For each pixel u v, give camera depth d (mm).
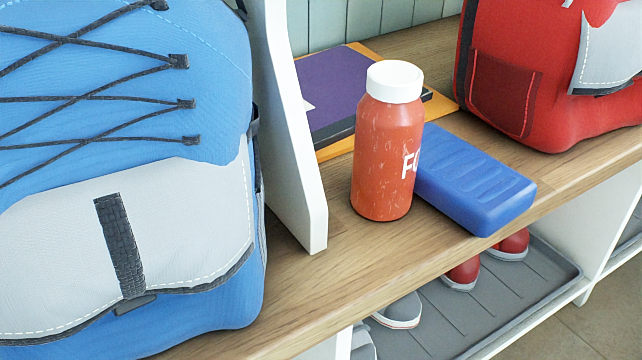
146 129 322
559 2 557
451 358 847
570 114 631
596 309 1026
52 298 307
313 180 485
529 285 966
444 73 820
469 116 724
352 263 514
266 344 442
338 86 745
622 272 1101
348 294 484
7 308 306
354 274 503
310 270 506
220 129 340
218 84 324
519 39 604
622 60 566
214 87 323
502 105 653
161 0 302
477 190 549
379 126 487
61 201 306
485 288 960
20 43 271
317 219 496
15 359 360
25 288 301
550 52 585
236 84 344
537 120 634
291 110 463
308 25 833
